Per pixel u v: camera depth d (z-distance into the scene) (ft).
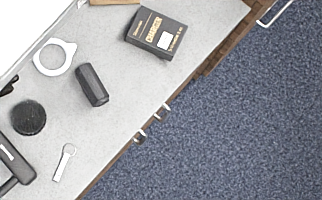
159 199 6.625
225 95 6.796
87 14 4.250
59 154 4.092
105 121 4.121
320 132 6.702
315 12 6.923
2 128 4.132
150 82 4.158
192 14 4.229
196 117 6.764
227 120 6.749
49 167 4.079
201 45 4.191
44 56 4.208
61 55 4.206
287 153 6.673
